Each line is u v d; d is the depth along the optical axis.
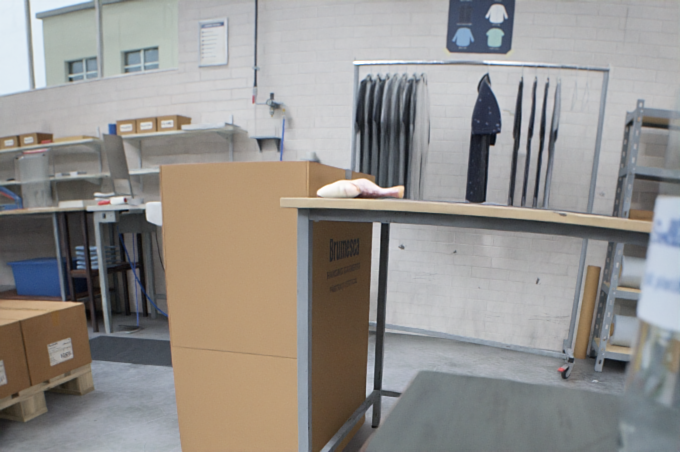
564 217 1.070
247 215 1.458
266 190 1.417
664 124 2.963
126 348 3.359
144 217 3.606
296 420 1.679
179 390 1.748
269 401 1.677
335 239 1.655
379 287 2.066
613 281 3.084
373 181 1.947
